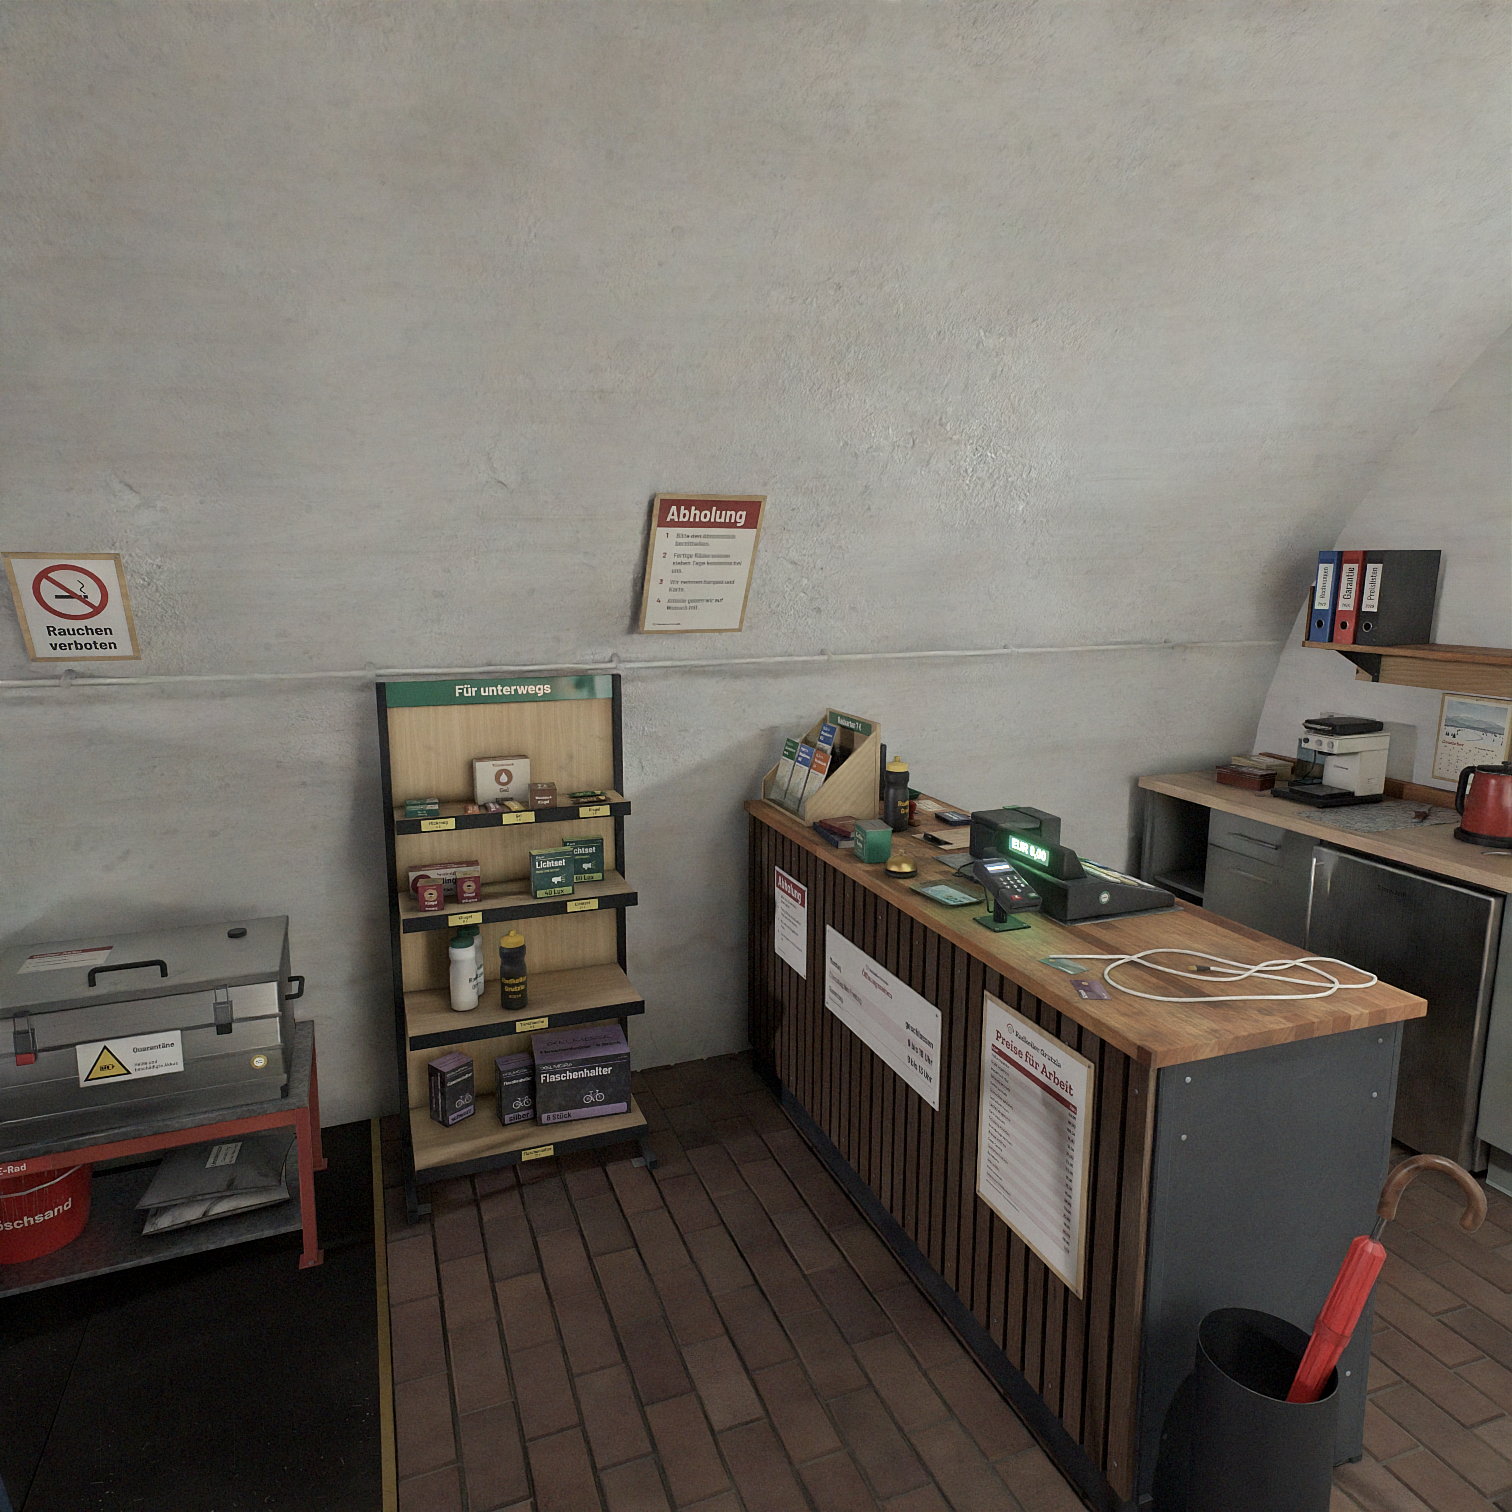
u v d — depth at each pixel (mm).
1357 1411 2068
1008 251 2593
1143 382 3088
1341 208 2724
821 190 2329
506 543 2855
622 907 3186
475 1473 2040
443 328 2395
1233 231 2715
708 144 2176
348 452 2555
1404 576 3451
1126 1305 1820
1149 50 2189
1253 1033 1772
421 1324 2420
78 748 2764
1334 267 2912
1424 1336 2421
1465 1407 2230
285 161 2033
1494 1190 2972
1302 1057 1854
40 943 2658
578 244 2313
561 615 3036
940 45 2086
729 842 3553
